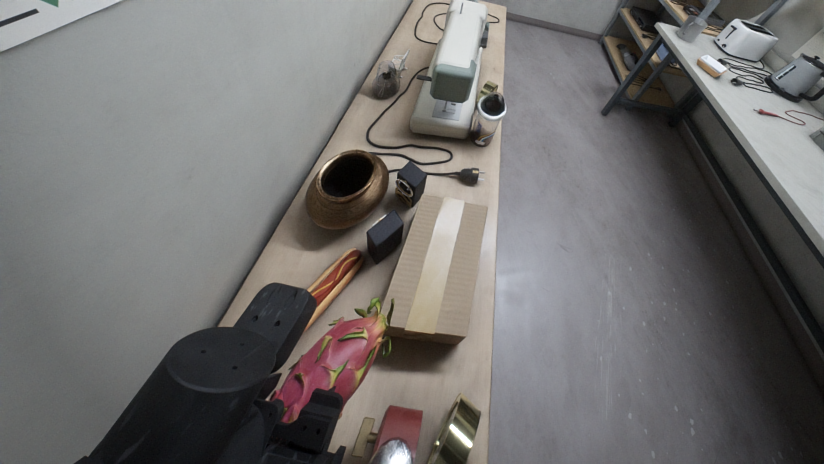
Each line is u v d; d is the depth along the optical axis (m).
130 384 0.324
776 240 1.512
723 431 1.047
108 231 0.265
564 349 1.091
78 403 0.274
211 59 0.332
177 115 0.307
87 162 0.237
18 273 0.211
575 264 1.330
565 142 1.875
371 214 0.608
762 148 1.051
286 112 0.510
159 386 0.154
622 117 2.238
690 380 1.130
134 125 0.267
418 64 0.991
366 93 0.837
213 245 0.405
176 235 0.340
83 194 0.240
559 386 1.011
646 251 1.476
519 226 1.386
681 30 1.639
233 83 0.374
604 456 0.921
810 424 1.135
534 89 2.186
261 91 0.431
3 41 0.178
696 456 0.980
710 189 1.932
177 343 0.174
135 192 0.281
